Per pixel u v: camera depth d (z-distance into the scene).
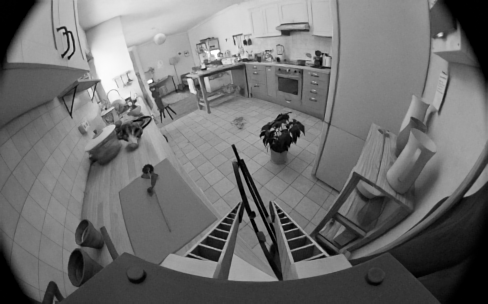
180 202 0.406
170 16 2.233
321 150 1.208
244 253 0.281
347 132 0.911
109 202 0.424
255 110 2.856
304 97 2.302
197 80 4.975
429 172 0.194
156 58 4.558
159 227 0.346
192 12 2.437
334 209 0.536
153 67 4.688
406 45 0.252
